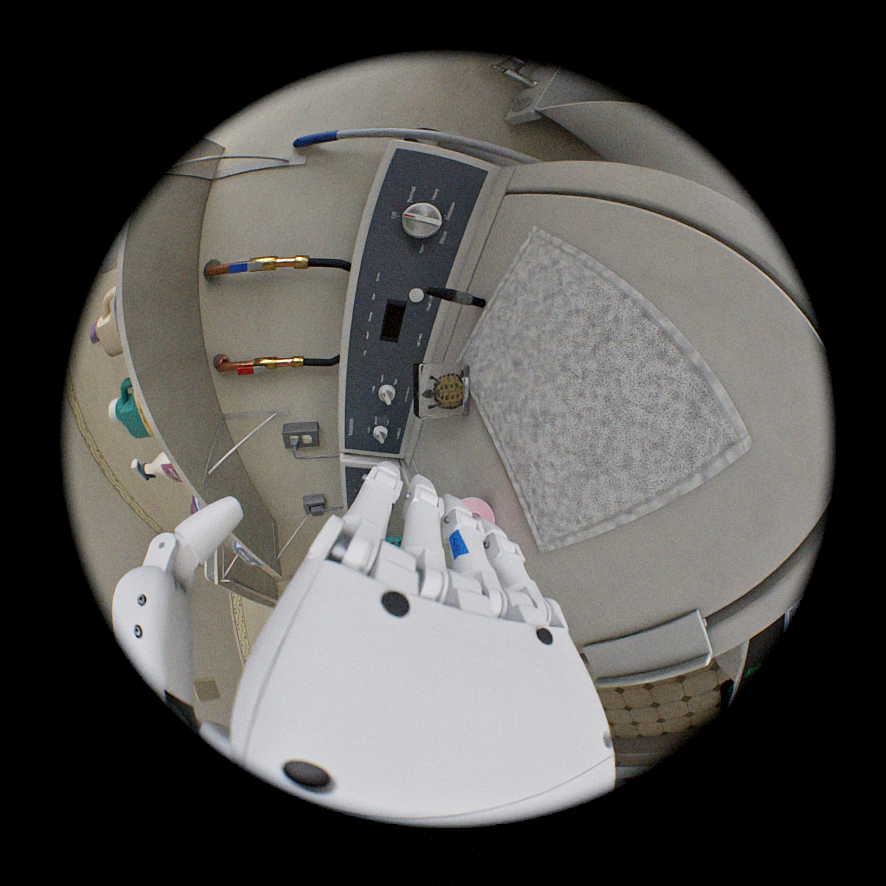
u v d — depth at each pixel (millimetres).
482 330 293
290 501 889
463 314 335
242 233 228
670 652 77
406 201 232
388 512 74
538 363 221
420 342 414
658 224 79
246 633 1093
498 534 108
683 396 105
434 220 242
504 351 262
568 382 192
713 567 76
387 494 81
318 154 171
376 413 515
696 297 80
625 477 150
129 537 306
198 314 279
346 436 549
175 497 543
